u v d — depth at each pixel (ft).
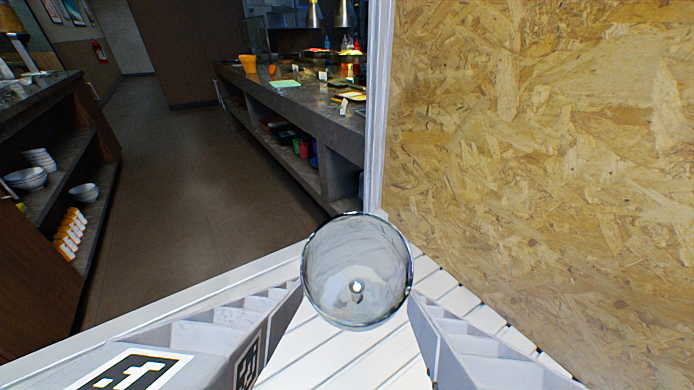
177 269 5.058
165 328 0.271
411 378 1.401
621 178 0.994
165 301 1.811
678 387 1.045
